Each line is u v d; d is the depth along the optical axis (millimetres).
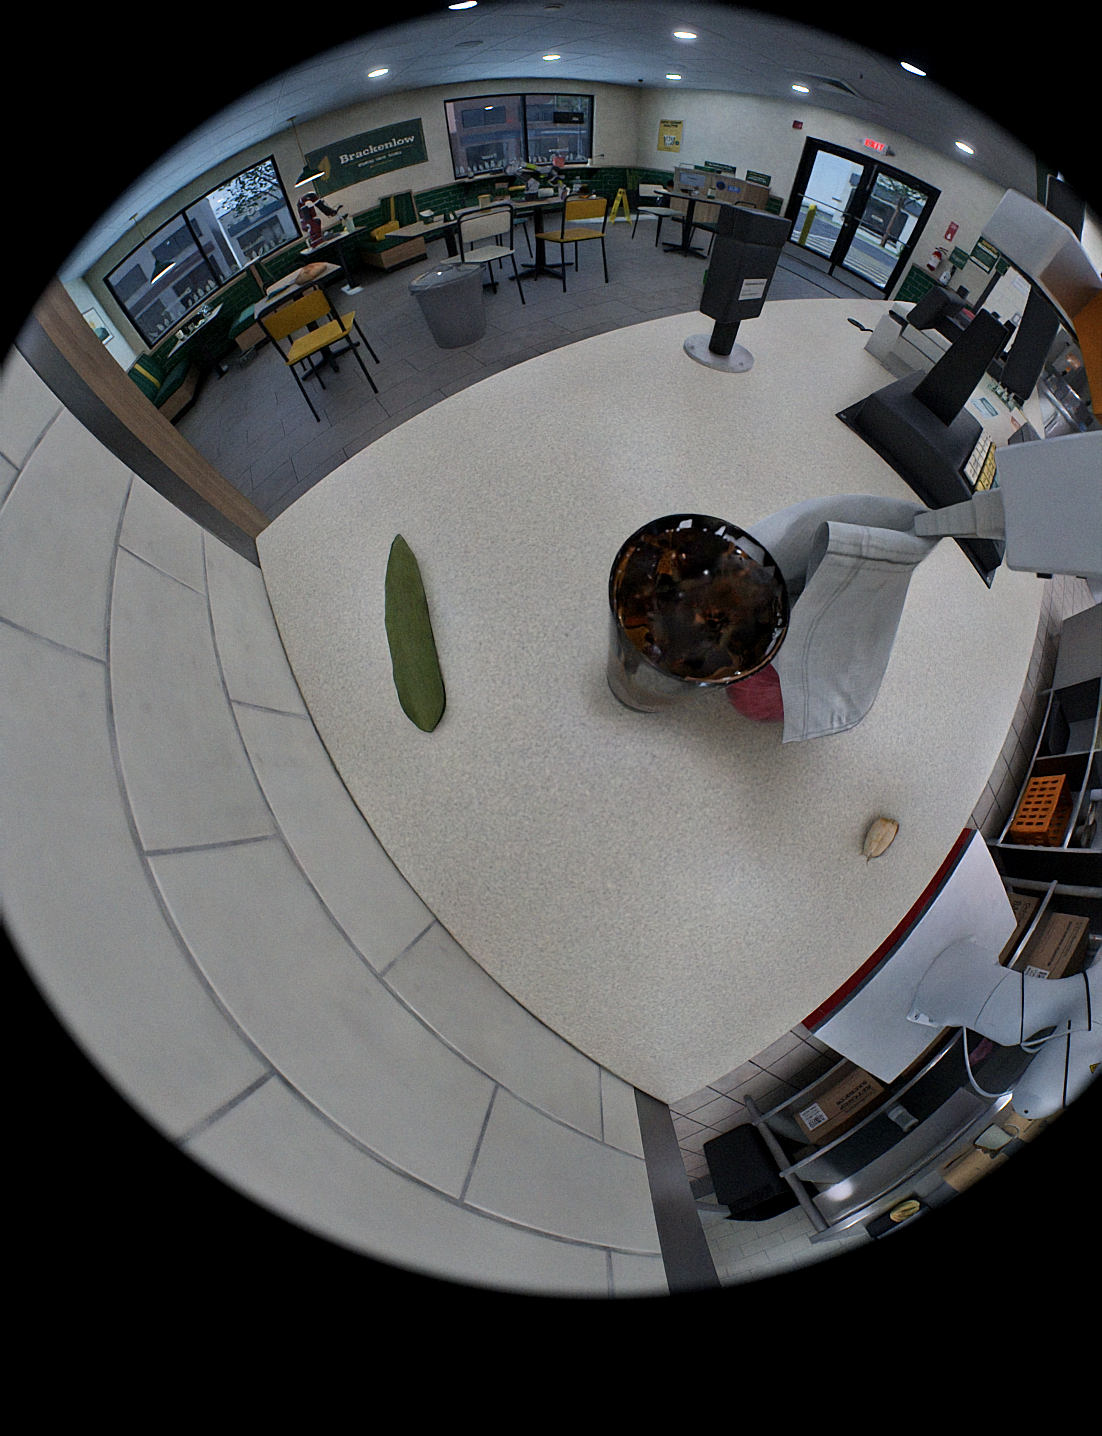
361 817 241
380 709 263
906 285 2029
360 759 251
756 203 2281
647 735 264
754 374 393
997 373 572
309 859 158
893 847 236
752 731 266
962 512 90
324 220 1578
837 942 213
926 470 327
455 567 297
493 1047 140
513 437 341
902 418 311
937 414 321
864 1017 275
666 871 236
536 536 307
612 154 2343
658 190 1799
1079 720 890
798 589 237
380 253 2079
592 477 326
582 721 266
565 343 1736
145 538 126
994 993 149
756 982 206
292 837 157
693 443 344
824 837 242
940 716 270
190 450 385
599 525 311
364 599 288
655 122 1617
